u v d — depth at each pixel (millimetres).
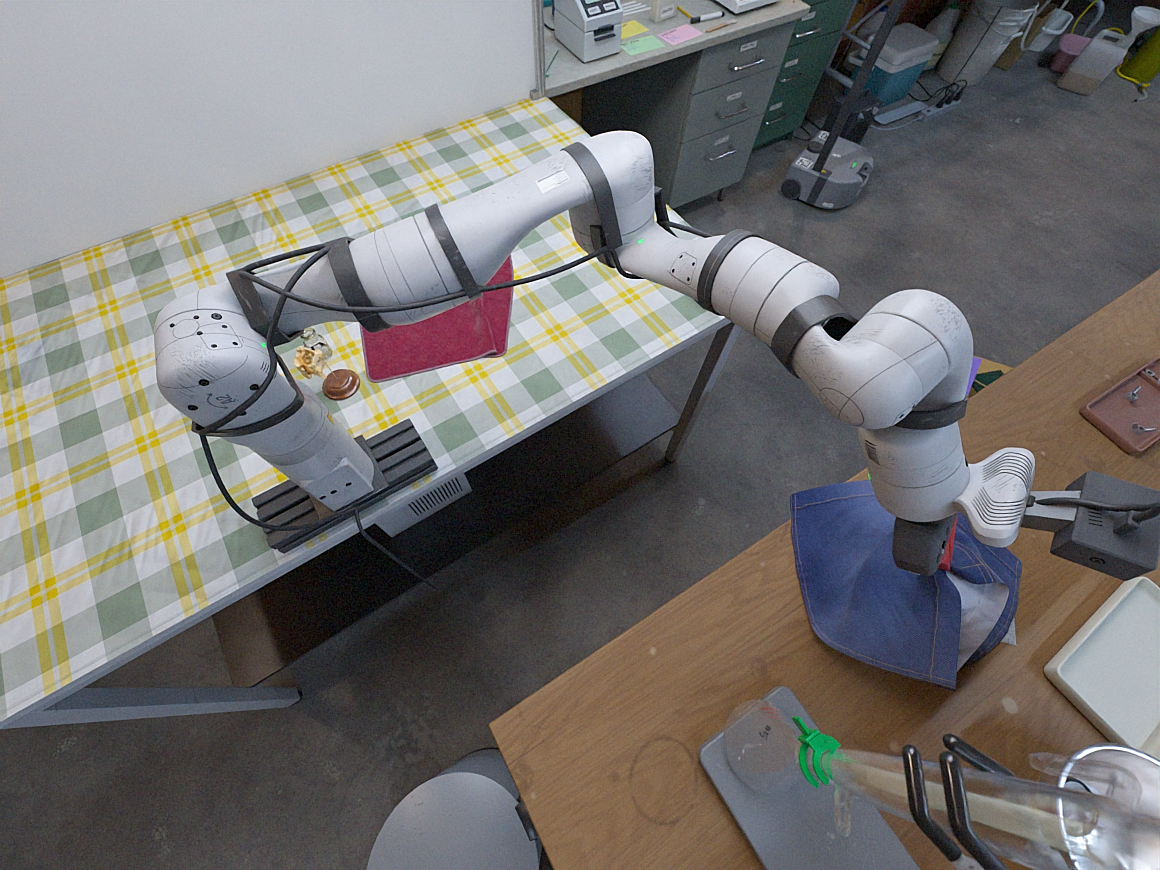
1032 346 1925
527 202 445
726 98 1760
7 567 686
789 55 2056
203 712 977
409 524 1286
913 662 509
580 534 1535
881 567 554
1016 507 382
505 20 1095
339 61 981
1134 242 2221
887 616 530
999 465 408
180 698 897
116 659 641
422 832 833
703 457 1669
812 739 383
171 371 403
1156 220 2296
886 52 2472
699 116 1760
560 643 1385
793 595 606
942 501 409
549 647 1380
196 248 986
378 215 1042
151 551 700
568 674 560
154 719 1280
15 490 739
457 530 1299
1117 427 724
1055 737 539
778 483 1629
